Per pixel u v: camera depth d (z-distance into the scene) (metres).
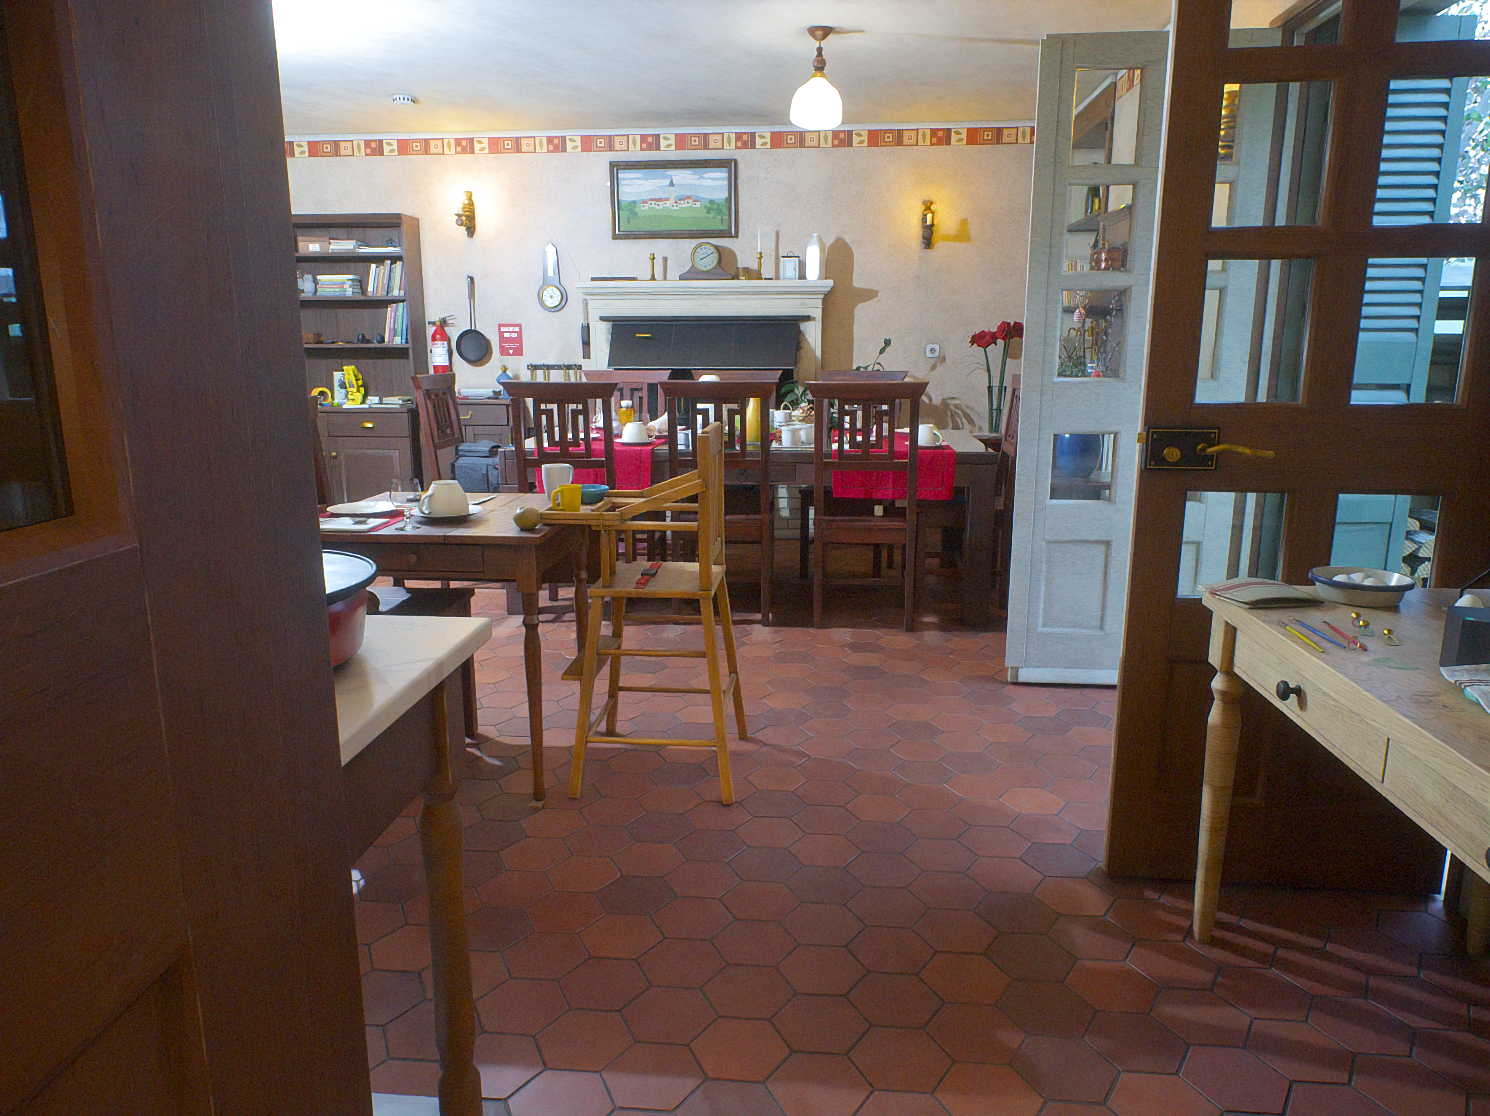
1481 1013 1.885
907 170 6.275
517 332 6.703
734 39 4.488
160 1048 0.523
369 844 1.112
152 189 0.489
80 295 0.451
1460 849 1.244
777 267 6.468
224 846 0.557
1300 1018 1.872
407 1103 1.460
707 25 4.287
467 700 3.187
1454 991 1.949
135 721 0.482
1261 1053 1.781
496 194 6.531
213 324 0.540
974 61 4.849
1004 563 4.669
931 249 6.361
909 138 6.236
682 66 4.930
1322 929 2.154
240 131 0.644
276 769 0.610
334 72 5.030
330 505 3.103
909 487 4.203
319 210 6.656
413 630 1.303
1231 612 1.866
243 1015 0.578
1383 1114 1.640
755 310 6.328
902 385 4.059
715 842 2.531
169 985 0.523
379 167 6.563
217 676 0.548
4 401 0.559
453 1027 1.392
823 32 4.309
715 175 6.380
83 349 0.455
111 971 0.468
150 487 0.491
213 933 0.548
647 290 6.313
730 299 6.328
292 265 0.709
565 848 2.502
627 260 6.543
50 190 0.438
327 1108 0.754
